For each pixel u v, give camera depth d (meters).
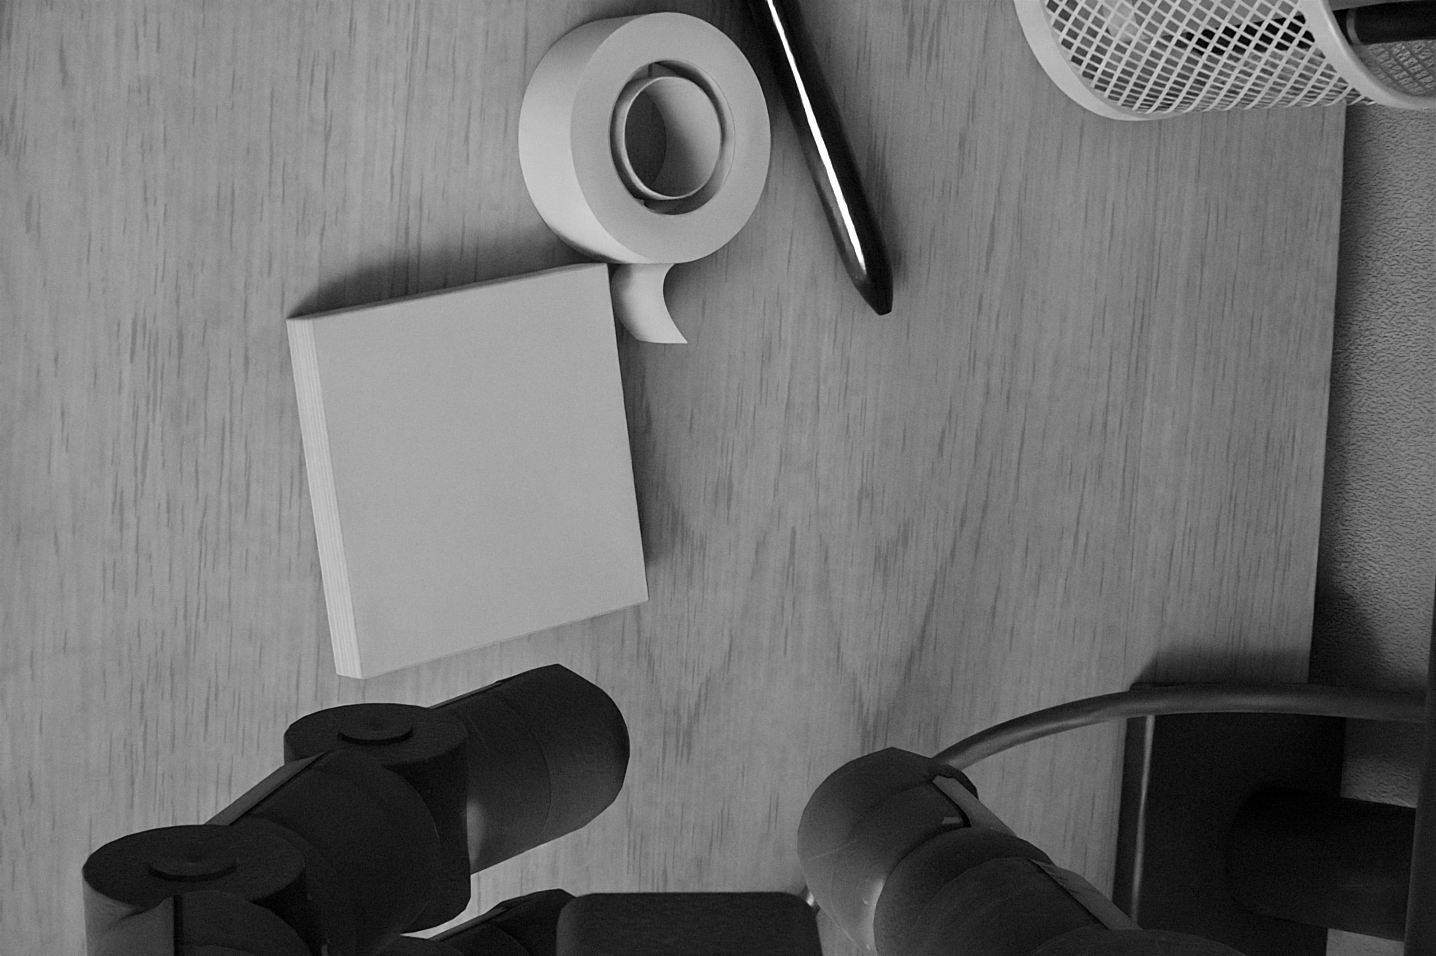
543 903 0.290
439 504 0.645
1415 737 0.849
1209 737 0.801
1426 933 0.522
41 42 0.592
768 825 0.720
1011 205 0.760
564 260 0.675
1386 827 0.772
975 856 0.272
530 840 0.277
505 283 0.653
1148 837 0.788
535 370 0.659
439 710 0.275
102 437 0.606
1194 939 0.250
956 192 0.748
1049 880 0.263
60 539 0.601
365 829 0.252
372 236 0.643
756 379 0.711
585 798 0.281
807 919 0.168
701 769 0.706
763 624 0.716
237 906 0.229
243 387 0.626
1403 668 0.854
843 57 0.723
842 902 0.284
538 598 0.663
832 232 0.718
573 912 0.168
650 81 0.663
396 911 0.254
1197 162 0.802
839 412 0.727
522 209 0.667
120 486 0.609
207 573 0.622
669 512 0.697
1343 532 0.873
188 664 0.621
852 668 0.734
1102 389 0.783
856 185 0.712
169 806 0.619
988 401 0.758
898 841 0.279
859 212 0.714
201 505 0.621
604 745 0.282
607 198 0.658
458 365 0.647
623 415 0.675
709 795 0.708
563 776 0.278
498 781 0.271
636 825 0.695
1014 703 0.769
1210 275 0.807
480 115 0.659
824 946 0.733
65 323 0.599
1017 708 0.769
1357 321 0.873
